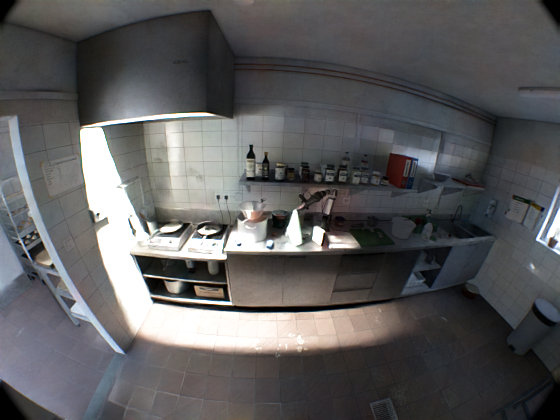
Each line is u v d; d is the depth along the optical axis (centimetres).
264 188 197.3
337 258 165.3
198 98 91.7
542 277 103.9
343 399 108.1
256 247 159.2
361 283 180.9
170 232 165.4
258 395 112.3
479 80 98.5
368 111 168.7
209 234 166.5
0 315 84.8
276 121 172.1
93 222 107.8
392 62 123.4
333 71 152.8
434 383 104.5
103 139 114.1
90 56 72.6
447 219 225.2
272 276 169.6
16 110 43.0
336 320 184.0
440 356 126.9
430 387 102.3
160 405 91.2
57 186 77.1
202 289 184.0
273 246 161.9
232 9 74.4
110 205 128.0
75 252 90.6
